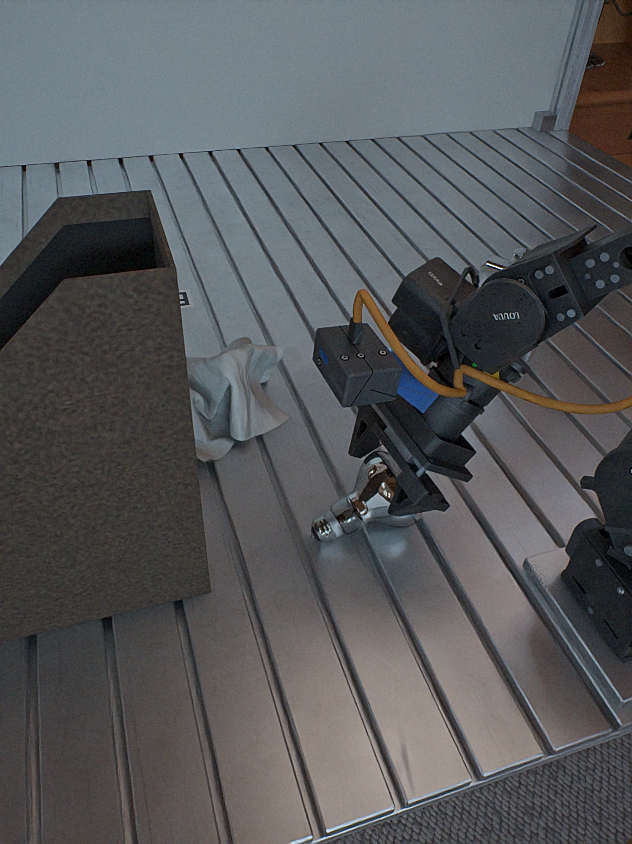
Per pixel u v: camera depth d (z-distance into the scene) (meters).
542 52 1.502
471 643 0.573
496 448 0.757
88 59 1.235
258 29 1.292
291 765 0.493
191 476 0.501
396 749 0.504
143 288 0.392
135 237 0.488
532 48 1.488
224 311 0.948
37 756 0.502
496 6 1.406
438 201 1.276
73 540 0.506
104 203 0.466
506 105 1.556
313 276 1.032
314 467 0.724
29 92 1.239
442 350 0.580
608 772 1.201
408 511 0.597
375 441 0.659
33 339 0.391
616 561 0.546
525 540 0.660
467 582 0.620
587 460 0.749
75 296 0.382
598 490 0.514
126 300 0.393
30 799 0.477
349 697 0.533
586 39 1.477
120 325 0.403
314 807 0.483
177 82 1.306
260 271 1.037
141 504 0.504
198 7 1.237
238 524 0.661
